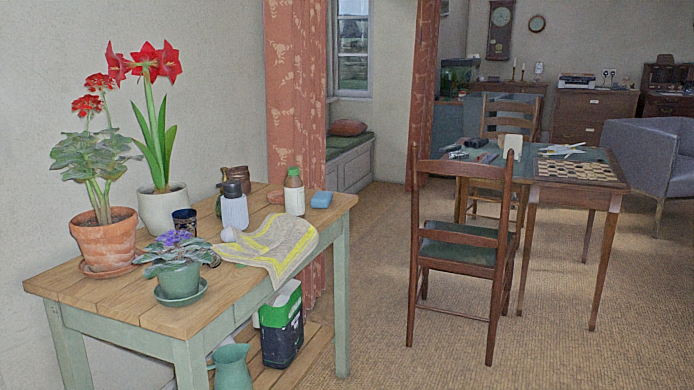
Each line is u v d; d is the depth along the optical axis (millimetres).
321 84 2148
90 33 1199
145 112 1393
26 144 1084
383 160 4432
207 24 1593
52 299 1060
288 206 1431
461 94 4350
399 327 2218
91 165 999
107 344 1367
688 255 2937
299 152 2011
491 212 3686
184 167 1574
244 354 1392
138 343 1033
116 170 1068
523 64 5815
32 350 1158
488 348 1933
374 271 2756
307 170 2098
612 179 2016
